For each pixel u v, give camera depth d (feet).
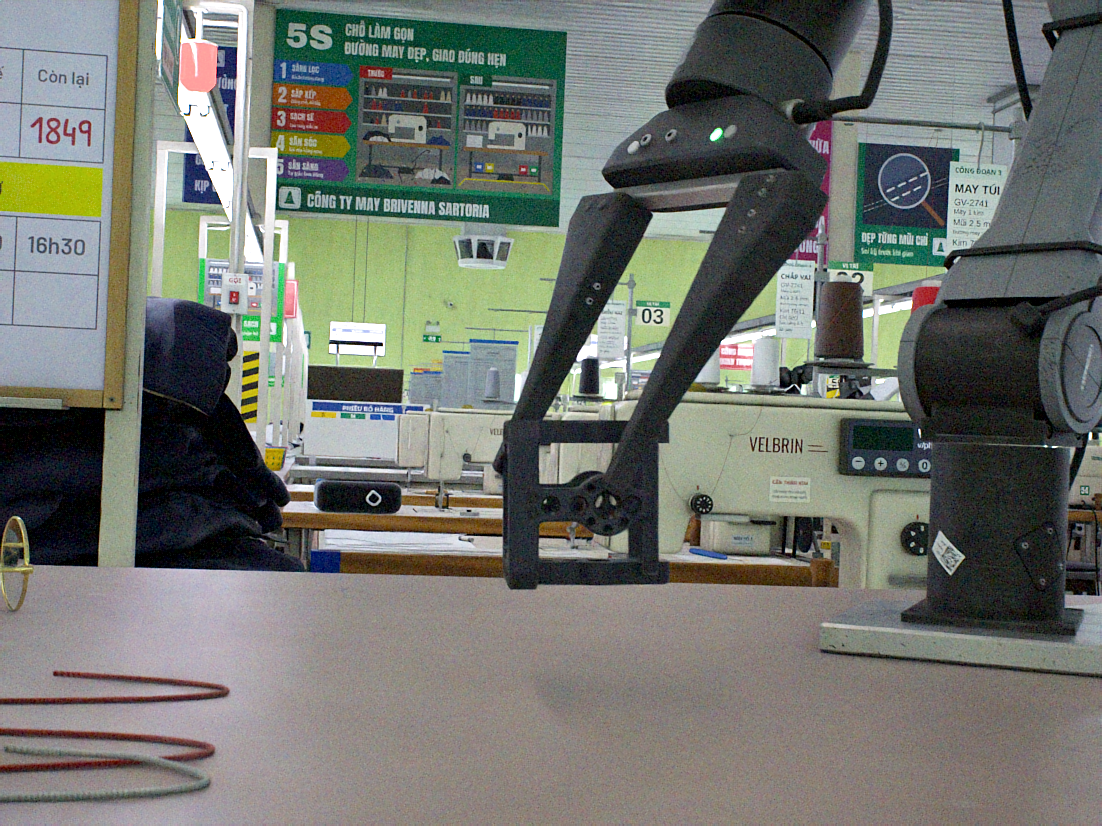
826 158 50.782
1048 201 2.607
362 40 48.583
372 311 98.311
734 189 1.937
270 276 22.419
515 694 1.909
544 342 2.064
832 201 50.908
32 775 1.387
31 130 6.447
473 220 49.039
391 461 26.864
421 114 48.826
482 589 3.147
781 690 2.028
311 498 17.133
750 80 1.949
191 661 2.066
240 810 1.290
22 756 1.462
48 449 7.480
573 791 1.406
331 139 48.443
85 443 7.671
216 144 20.403
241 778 1.405
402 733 1.639
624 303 15.014
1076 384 2.435
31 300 6.444
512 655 2.240
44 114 6.454
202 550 8.457
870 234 50.978
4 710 1.682
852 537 6.385
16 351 6.436
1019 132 7.089
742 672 2.170
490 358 23.902
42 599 2.685
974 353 2.482
